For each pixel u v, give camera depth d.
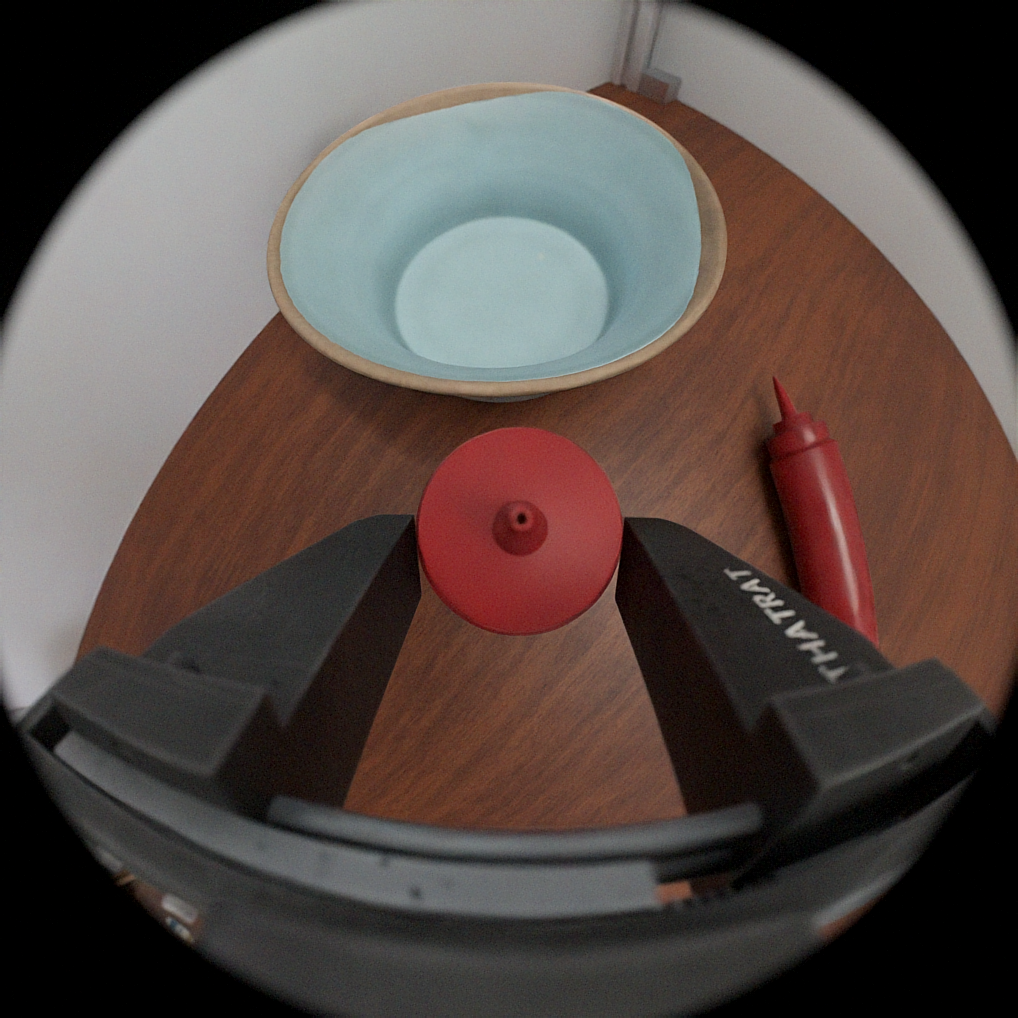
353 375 0.280
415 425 0.274
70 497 0.198
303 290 0.165
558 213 0.250
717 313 0.275
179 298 0.197
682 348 0.273
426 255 0.266
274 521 0.272
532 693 0.255
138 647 0.267
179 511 0.276
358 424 0.276
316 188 0.172
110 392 0.191
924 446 0.259
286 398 0.281
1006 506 0.246
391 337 0.219
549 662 0.257
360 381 0.279
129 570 0.274
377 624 0.076
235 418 0.281
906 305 0.273
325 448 0.275
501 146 0.206
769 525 0.259
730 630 0.057
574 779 0.248
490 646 0.259
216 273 0.210
